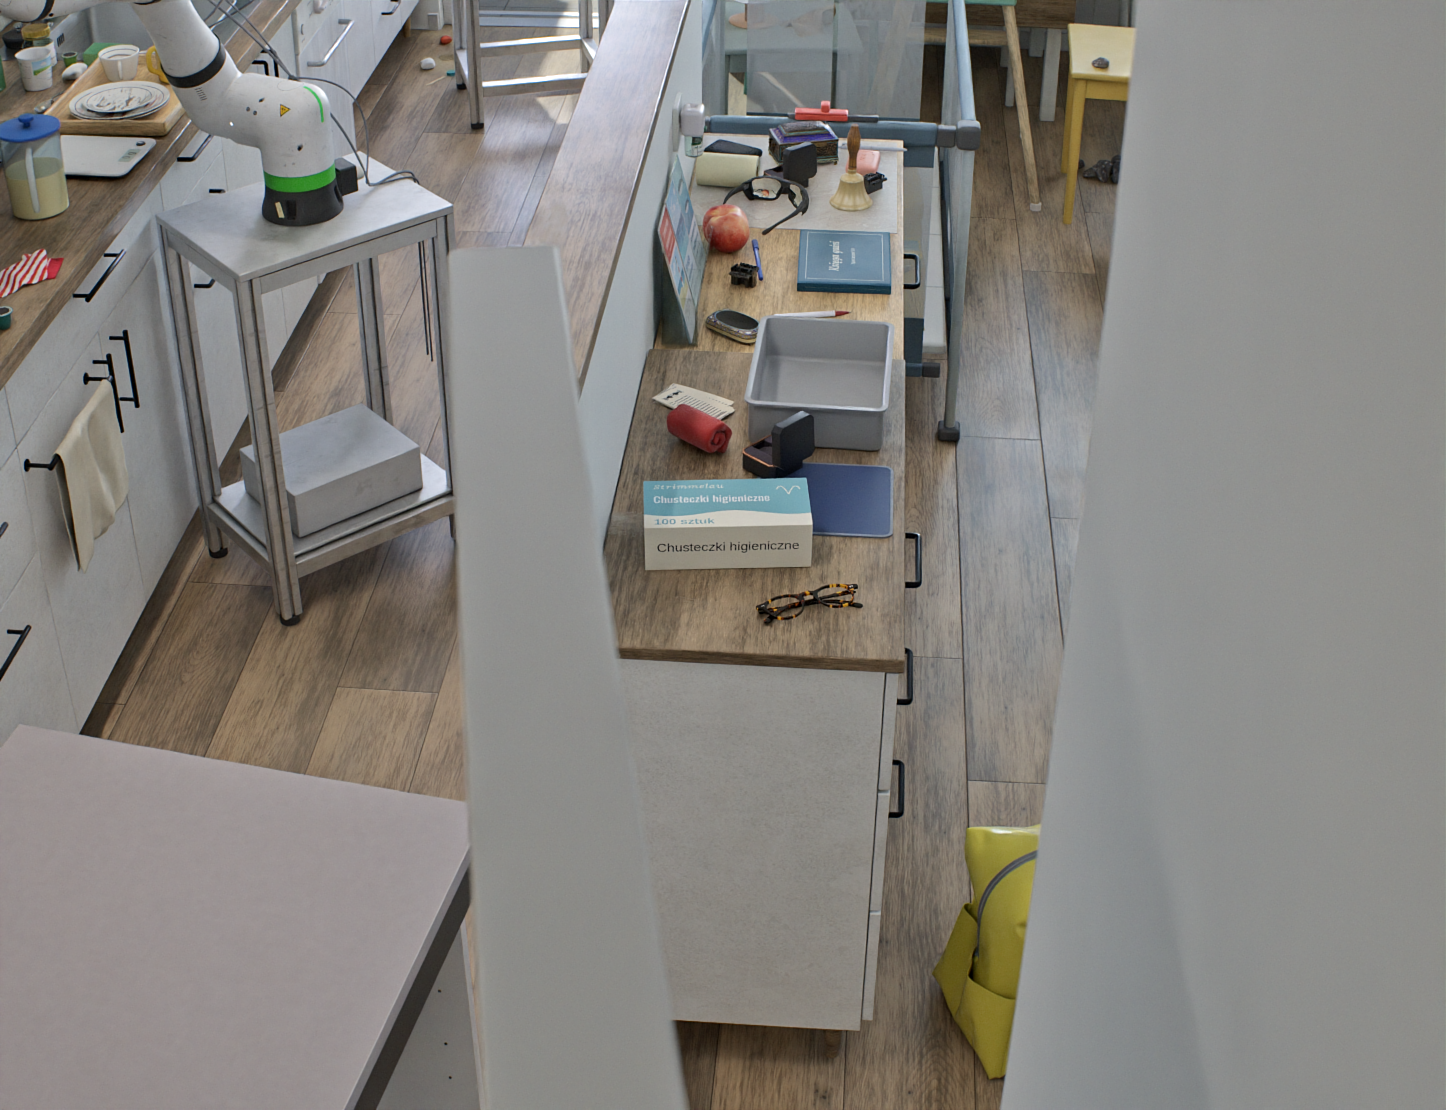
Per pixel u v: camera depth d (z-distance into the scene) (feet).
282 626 12.961
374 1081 6.659
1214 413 1.720
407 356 16.020
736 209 11.837
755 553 8.878
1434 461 1.048
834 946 9.330
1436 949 0.991
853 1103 9.661
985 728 12.109
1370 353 1.193
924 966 10.445
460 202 18.519
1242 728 1.531
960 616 13.076
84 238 11.070
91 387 11.453
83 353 11.301
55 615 11.059
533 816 1.515
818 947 9.342
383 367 13.833
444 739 12.012
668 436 9.877
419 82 21.140
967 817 11.433
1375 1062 1.087
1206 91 1.811
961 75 14.464
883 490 9.452
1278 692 1.410
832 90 19.405
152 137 12.307
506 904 1.435
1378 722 1.135
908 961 10.476
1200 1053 1.610
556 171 9.758
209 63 11.765
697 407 10.074
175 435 12.993
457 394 2.054
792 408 9.672
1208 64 1.803
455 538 13.687
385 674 12.542
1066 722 2.733
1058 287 17.082
